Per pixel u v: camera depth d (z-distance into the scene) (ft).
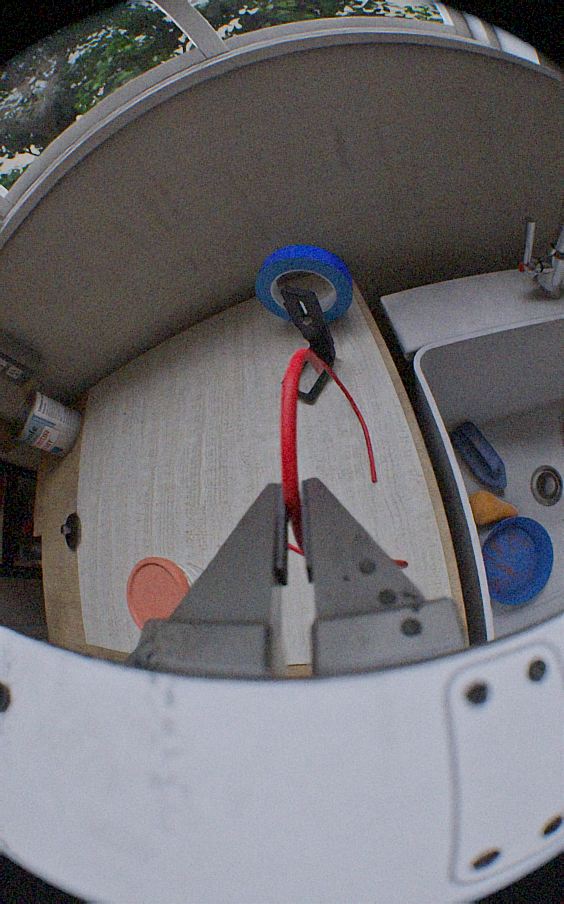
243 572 0.219
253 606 0.192
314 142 0.719
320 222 1.115
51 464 1.838
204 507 1.204
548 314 0.921
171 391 1.476
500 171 0.693
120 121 0.442
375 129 0.640
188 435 1.343
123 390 1.660
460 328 1.082
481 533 1.672
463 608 0.767
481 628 0.842
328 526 0.244
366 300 1.635
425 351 1.120
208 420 1.323
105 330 1.482
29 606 3.629
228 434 1.260
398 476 0.961
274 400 1.223
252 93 0.481
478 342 1.081
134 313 1.434
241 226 1.090
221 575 0.219
